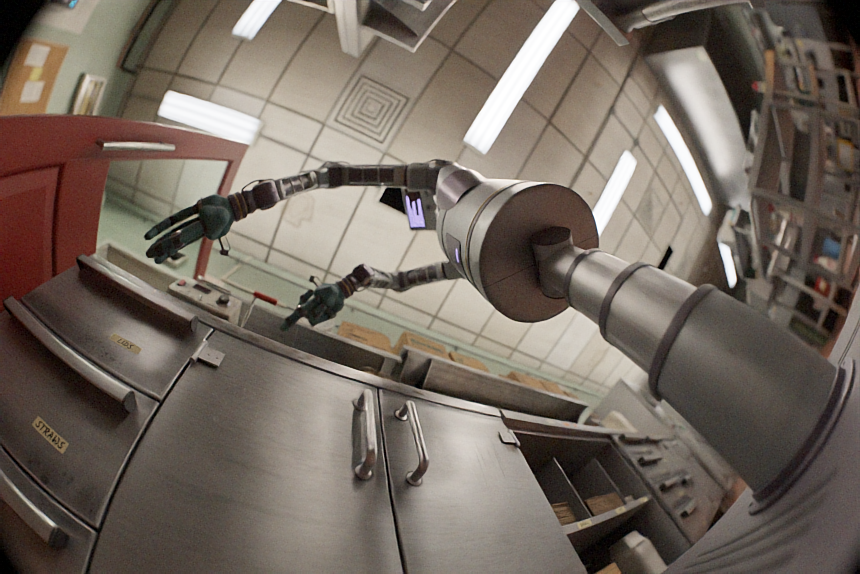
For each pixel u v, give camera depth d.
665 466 1.033
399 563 0.278
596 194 2.810
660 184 2.947
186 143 0.652
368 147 2.133
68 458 0.092
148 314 0.359
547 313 0.689
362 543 0.283
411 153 2.241
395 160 2.239
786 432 0.095
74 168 0.207
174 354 0.347
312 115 1.882
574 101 2.264
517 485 0.533
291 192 0.802
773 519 0.058
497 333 3.319
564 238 0.515
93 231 0.365
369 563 0.259
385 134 2.103
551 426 0.884
